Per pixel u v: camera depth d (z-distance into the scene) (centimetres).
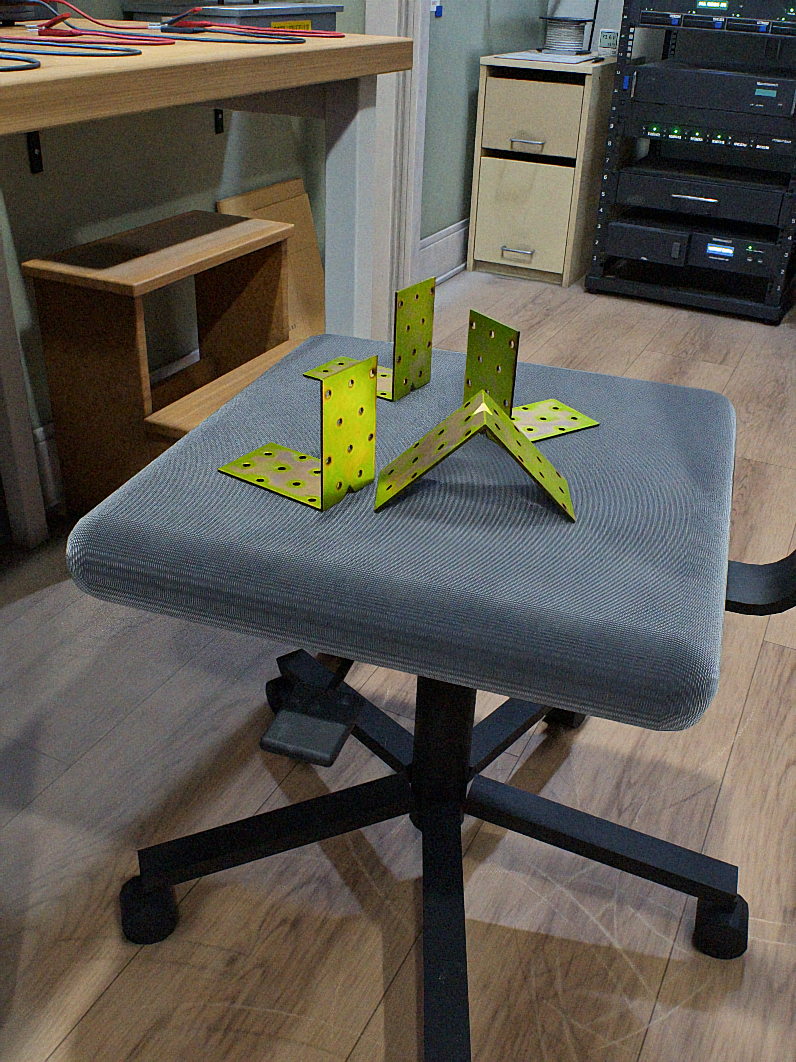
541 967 91.6
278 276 168.3
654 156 287.3
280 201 198.6
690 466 76.1
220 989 88.4
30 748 114.4
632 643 56.6
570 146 267.3
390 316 215.6
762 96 239.5
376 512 68.1
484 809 93.7
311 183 209.8
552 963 92.0
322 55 83.2
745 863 103.1
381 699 124.5
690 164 277.9
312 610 61.2
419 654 59.8
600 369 228.8
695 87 245.5
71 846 102.0
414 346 84.9
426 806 92.7
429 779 92.7
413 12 185.9
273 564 62.5
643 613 58.6
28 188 142.6
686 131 250.5
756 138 244.4
